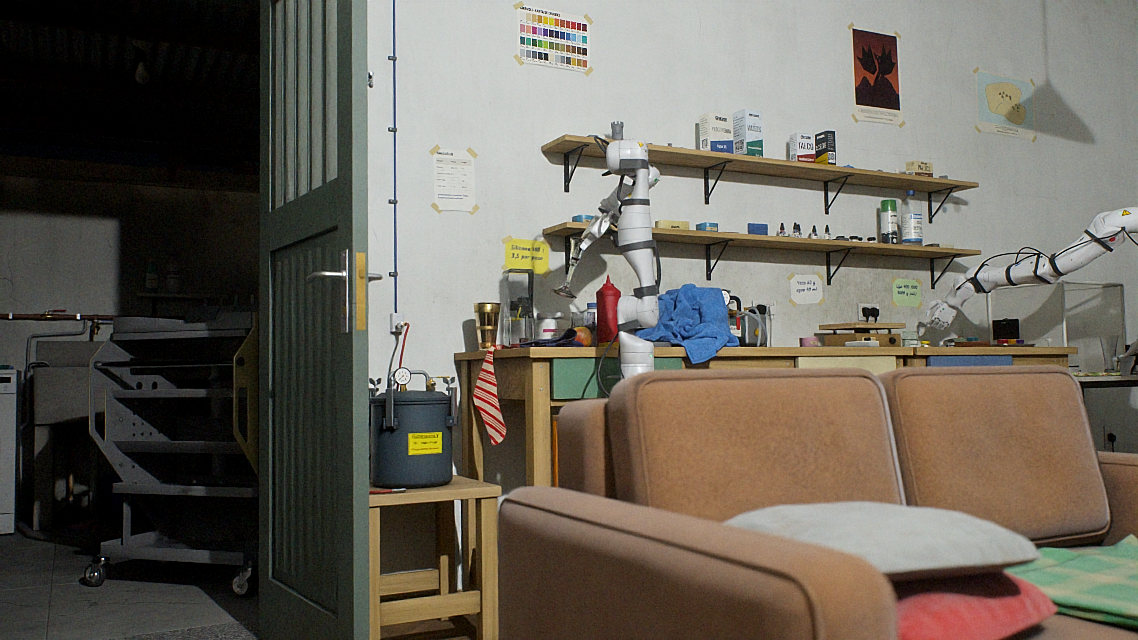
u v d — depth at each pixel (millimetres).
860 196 4106
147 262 5755
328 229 2409
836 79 4078
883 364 3297
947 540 1134
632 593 1156
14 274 5426
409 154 3161
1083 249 3437
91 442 5484
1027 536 1757
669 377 1488
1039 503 1770
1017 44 4651
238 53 4934
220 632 2933
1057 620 1308
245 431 3868
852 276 4059
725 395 1501
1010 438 1790
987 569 1141
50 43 4667
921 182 4059
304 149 2615
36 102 5388
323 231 2440
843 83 4095
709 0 3781
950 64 4418
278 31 2838
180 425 3975
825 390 1599
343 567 2262
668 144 3519
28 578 3784
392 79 3147
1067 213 4760
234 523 3857
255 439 3448
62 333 5484
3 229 5413
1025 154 4633
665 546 1119
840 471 1570
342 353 2292
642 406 1451
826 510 1290
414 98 3180
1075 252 3456
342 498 2275
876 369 3280
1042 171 4687
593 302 3458
